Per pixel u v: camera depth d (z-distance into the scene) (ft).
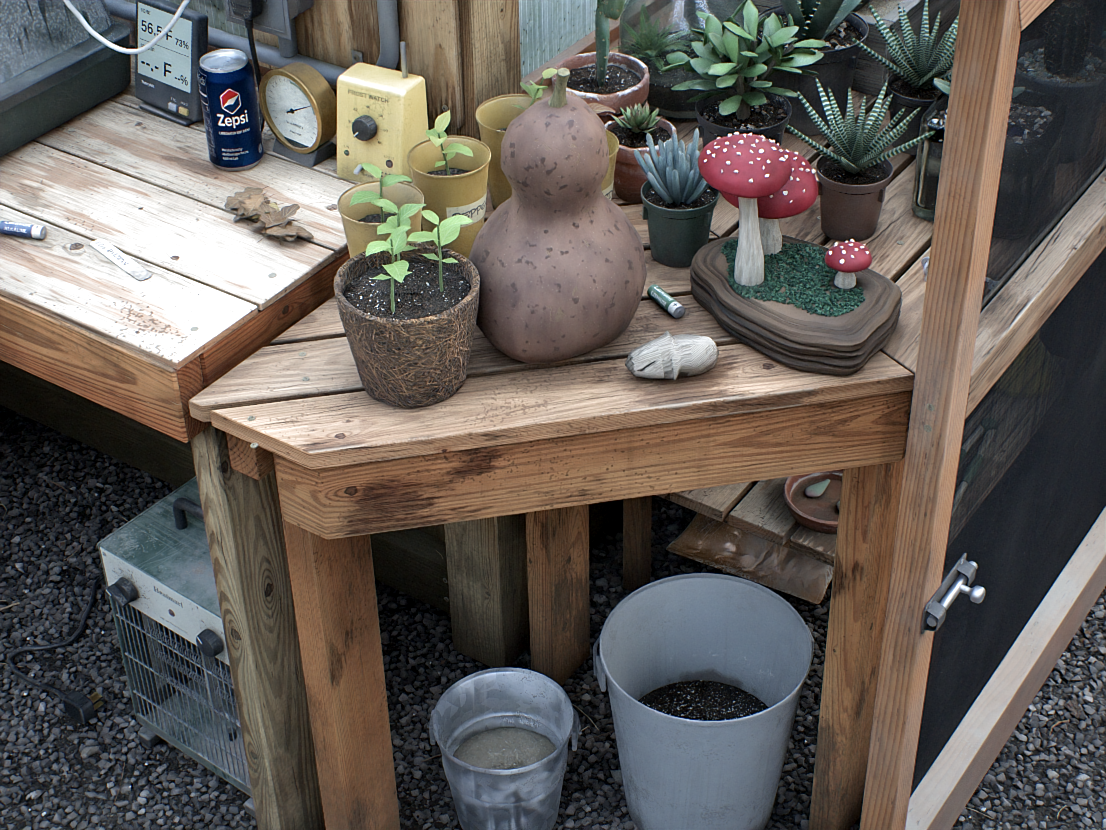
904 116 6.741
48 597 8.692
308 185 6.480
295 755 7.008
